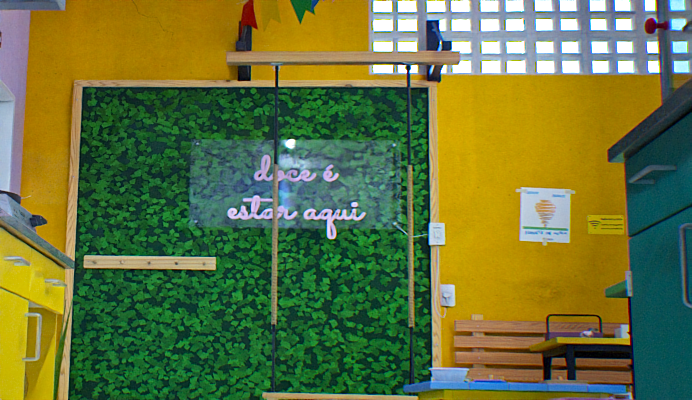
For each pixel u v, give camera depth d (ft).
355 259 21.584
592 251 21.313
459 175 21.794
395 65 22.427
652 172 7.372
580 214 21.467
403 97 22.138
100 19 22.998
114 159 22.345
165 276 21.793
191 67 22.646
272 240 21.765
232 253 21.791
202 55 22.677
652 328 7.342
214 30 22.762
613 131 21.731
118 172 22.266
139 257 21.830
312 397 19.090
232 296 21.627
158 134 22.376
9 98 21.694
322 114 22.190
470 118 21.998
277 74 20.696
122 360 21.534
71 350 21.662
